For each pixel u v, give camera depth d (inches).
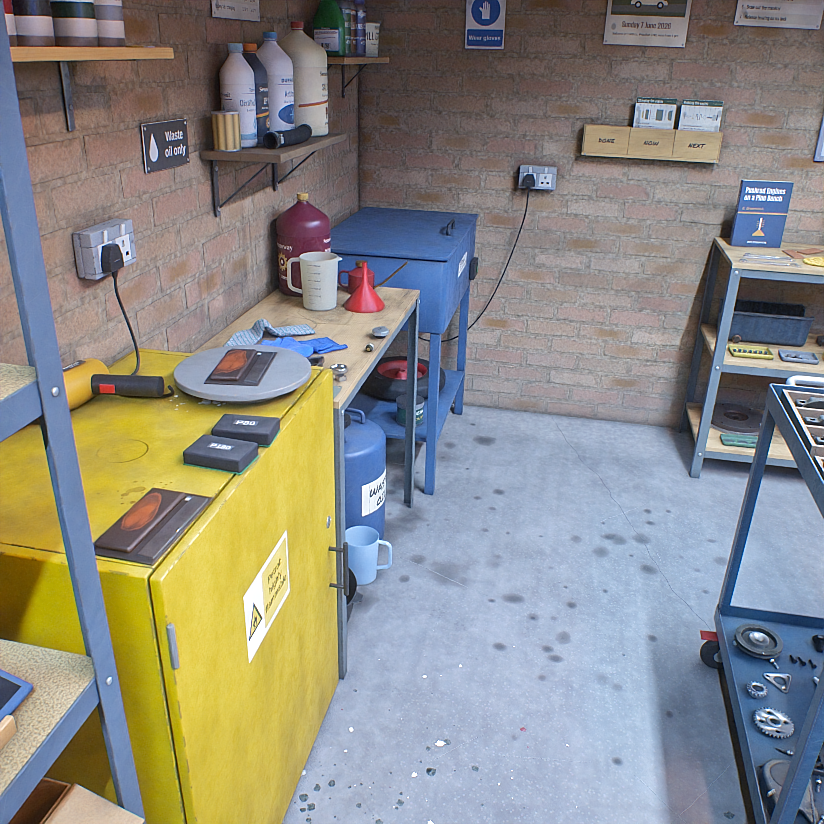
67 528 30.42
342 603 75.84
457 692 78.79
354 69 120.50
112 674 34.90
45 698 32.63
